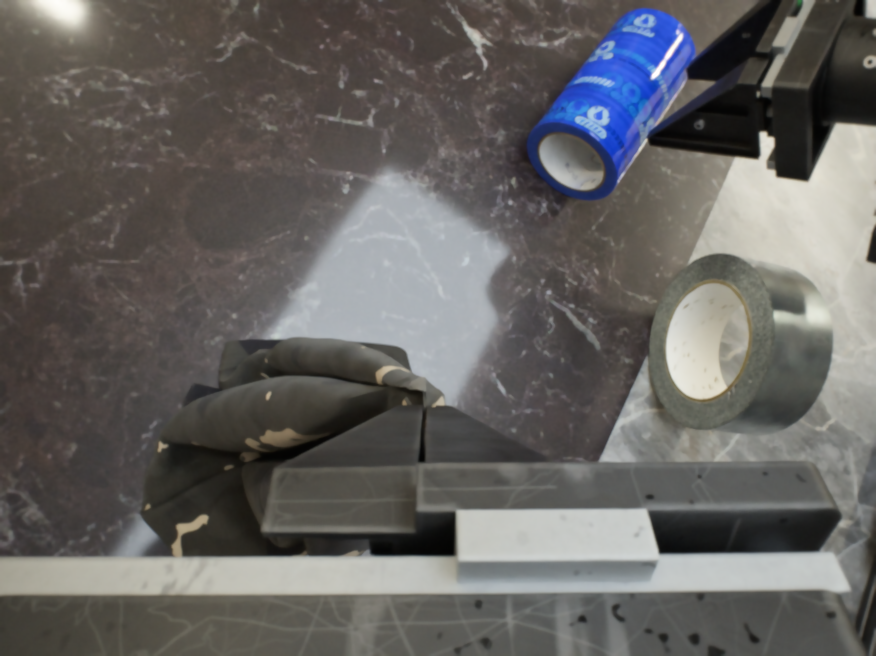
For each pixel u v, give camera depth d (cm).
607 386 49.6
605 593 7.9
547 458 10.0
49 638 7.4
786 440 53.8
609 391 49.6
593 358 49.8
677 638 7.5
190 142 44.2
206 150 44.4
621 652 7.4
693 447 51.0
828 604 7.8
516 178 51.2
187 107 44.7
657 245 53.8
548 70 54.4
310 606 7.7
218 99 45.5
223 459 38.9
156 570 8.1
